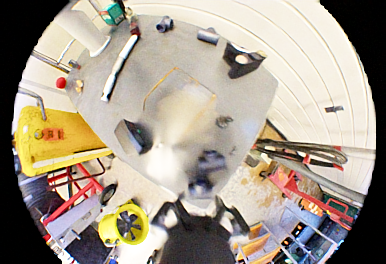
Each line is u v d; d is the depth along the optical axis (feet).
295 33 0.362
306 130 1.500
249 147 0.769
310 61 0.489
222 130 0.747
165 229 0.257
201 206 0.759
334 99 0.468
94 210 1.510
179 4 0.661
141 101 0.703
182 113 0.722
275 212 2.741
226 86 0.735
